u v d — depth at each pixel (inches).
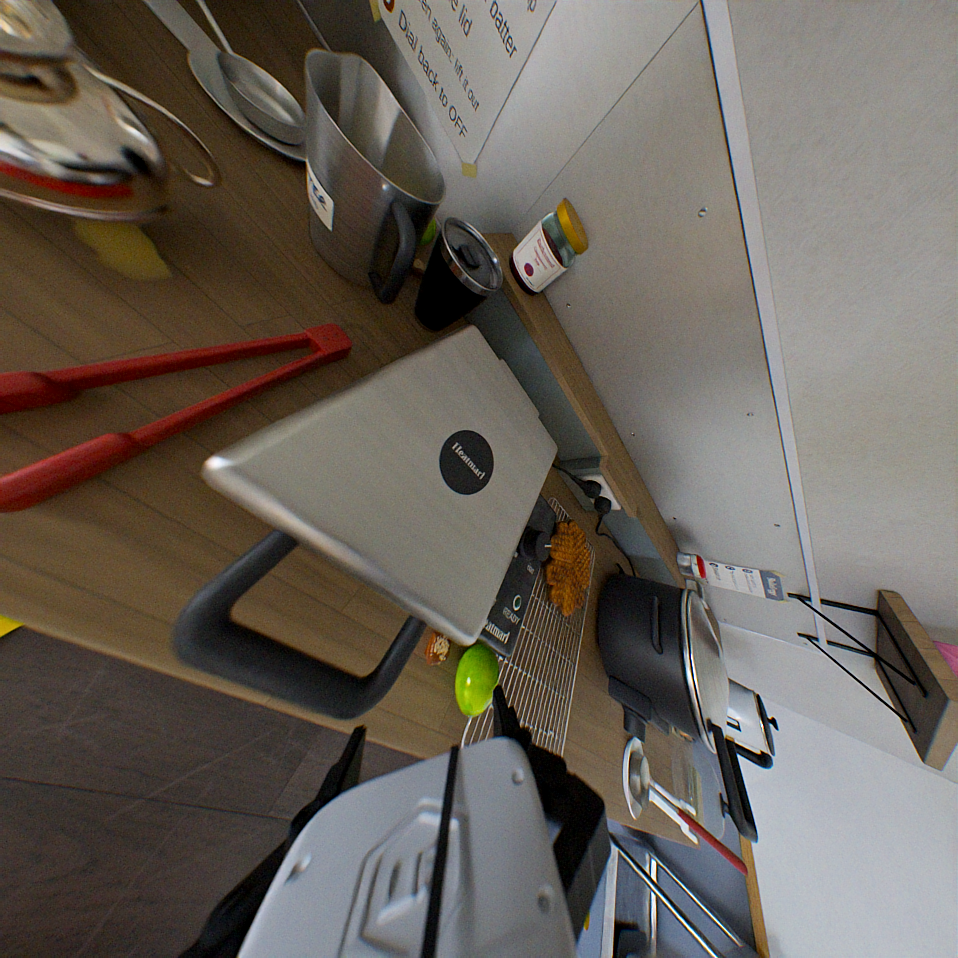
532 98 10.97
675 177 10.50
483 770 3.89
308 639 7.54
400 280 9.30
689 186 10.48
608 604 19.37
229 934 2.99
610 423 20.16
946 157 7.74
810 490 16.69
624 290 14.10
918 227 8.72
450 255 9.17
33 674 18.42
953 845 31.05
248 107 9.07
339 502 5.42
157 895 19.81
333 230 9.12
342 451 5.69
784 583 23.62
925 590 17.45
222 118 9.09
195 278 7.58
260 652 4.35
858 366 11.71
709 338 13.67
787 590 24.06
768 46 7.92
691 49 8.49
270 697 6.74
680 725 14.56
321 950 2.34
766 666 37.65
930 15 6.66
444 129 13.19
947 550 15.09
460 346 9.48
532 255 12.25
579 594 16.98
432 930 2.28
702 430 17.41
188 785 21.85
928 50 6.93
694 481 20.72
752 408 14.95
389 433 6.61
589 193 12.12
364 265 10.37
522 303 13.58
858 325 10.87
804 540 19.21
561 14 9.24
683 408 17.01
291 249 9.76
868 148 8.23
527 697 12.33
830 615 23.69
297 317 9.36
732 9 7.81
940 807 32.91
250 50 10.40
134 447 5.66
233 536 6.93
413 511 6.59
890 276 9.65
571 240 11.26
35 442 5.23
